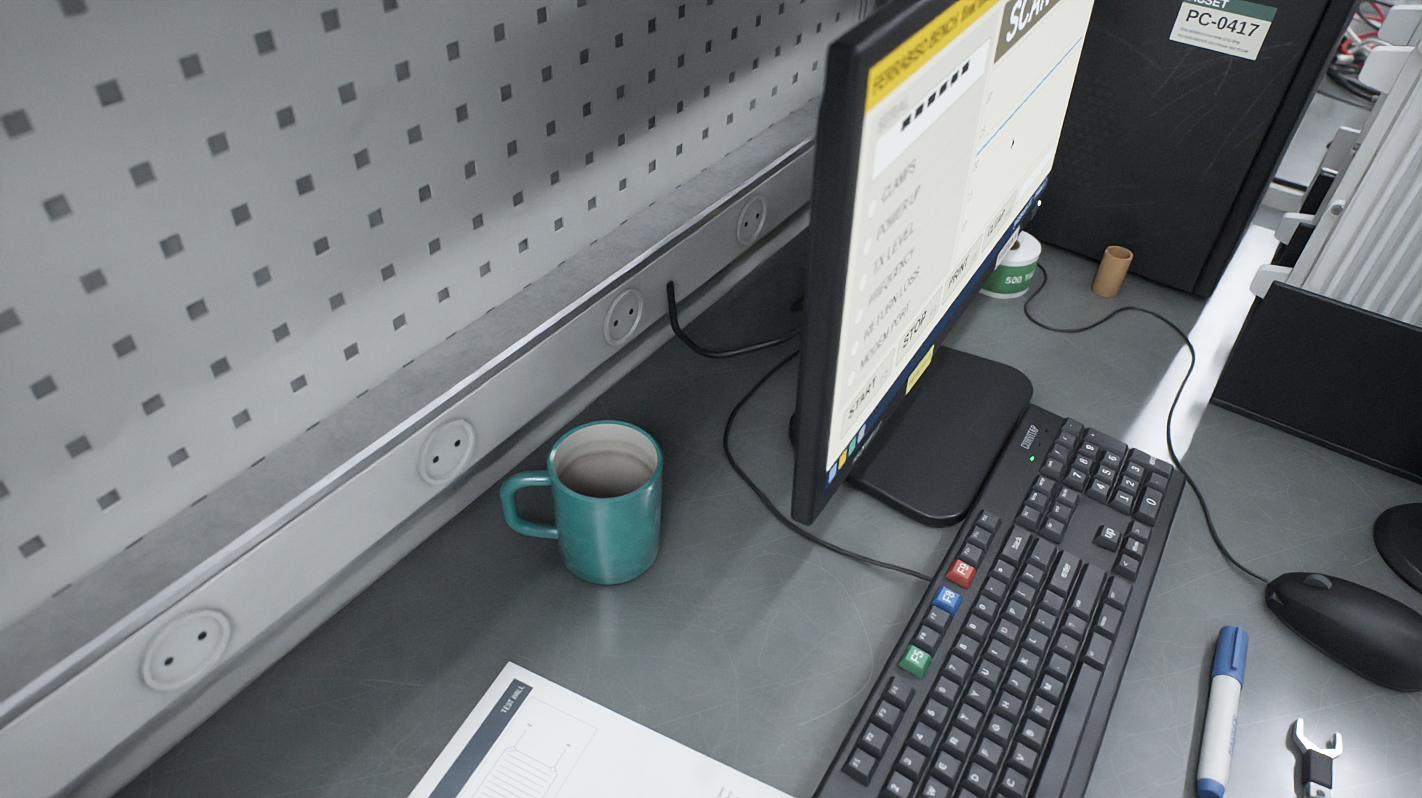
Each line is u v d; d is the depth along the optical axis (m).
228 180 0.462
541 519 0.731
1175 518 0.758
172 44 0.414
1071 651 0.629
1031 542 0.702
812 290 0.484
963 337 0.927
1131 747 0.608
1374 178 0.721
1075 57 0.803
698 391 0.851
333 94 0.492
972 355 0.887
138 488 0.491
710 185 0.810
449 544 0.709
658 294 0.763
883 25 0.420
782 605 0.679
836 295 0.482
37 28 0.370
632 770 0.580
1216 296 0.998
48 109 0.385
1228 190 0.910
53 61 0.379
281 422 0.553
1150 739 0.613
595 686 0.625
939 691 0.596
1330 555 0.736
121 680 0.473
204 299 0.478
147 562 0.490
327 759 0.580
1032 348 0.918
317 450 0.555
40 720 0.444
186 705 0.583
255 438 0.542
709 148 0.830
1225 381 0.847
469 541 0.712
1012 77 0.639
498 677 0.624
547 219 0.681
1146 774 0.595
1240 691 0.642
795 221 1.049
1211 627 0.680
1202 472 0.799
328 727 0.596
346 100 0.502
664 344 0.900
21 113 0.379
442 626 0.655
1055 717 0.600
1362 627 0.647
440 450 0.609
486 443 0.649
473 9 0.546
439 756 0.582
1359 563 0.731
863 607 0.681
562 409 0.804
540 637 0.651
